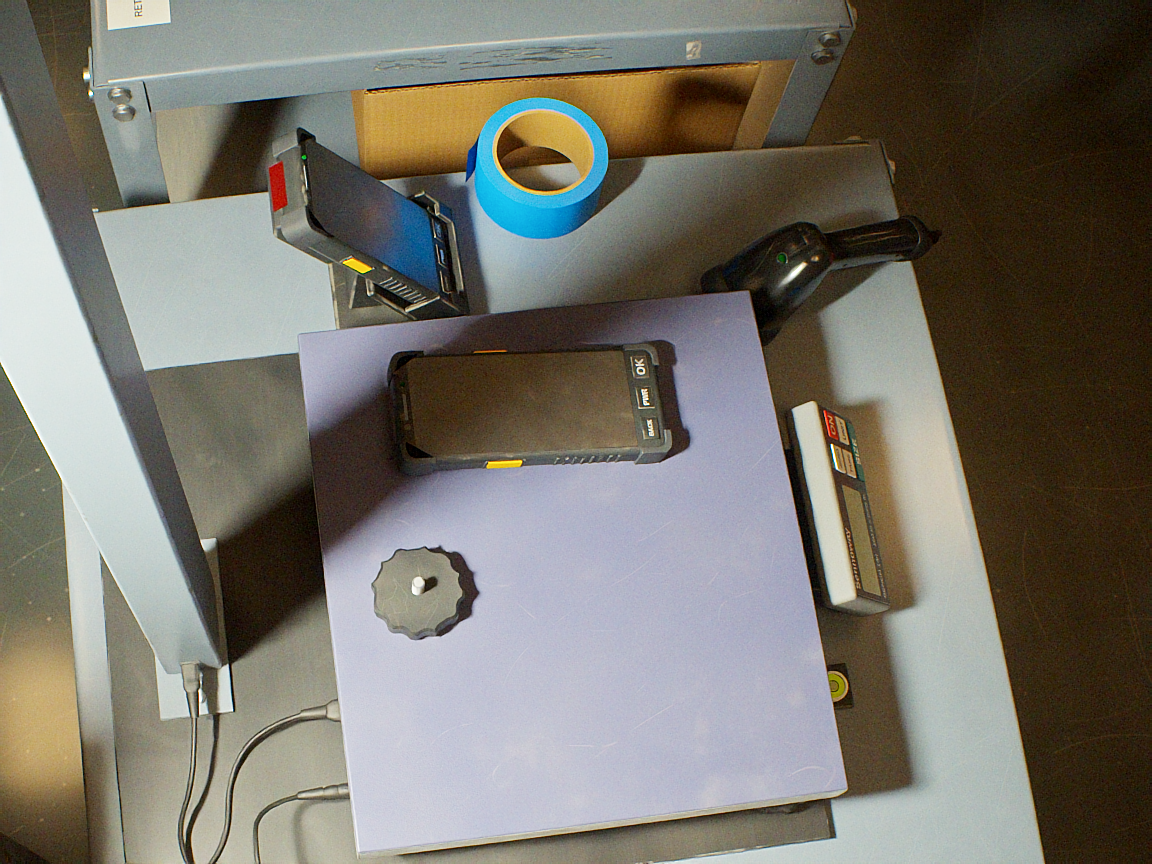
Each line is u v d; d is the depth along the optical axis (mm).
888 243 1169
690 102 1564
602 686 1039
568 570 1059
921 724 1123
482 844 1089
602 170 1181
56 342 600
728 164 1239
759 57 1286
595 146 1187
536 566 1060
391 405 1062
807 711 1036
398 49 1234
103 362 625
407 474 1051
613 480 1076
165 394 1172
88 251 603
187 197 1698
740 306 1111
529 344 1101
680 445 1083
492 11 1245
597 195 1198
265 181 1704
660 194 1230
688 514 1070
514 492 1073
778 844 1091
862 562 1090
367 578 1056
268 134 1720
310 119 1725
